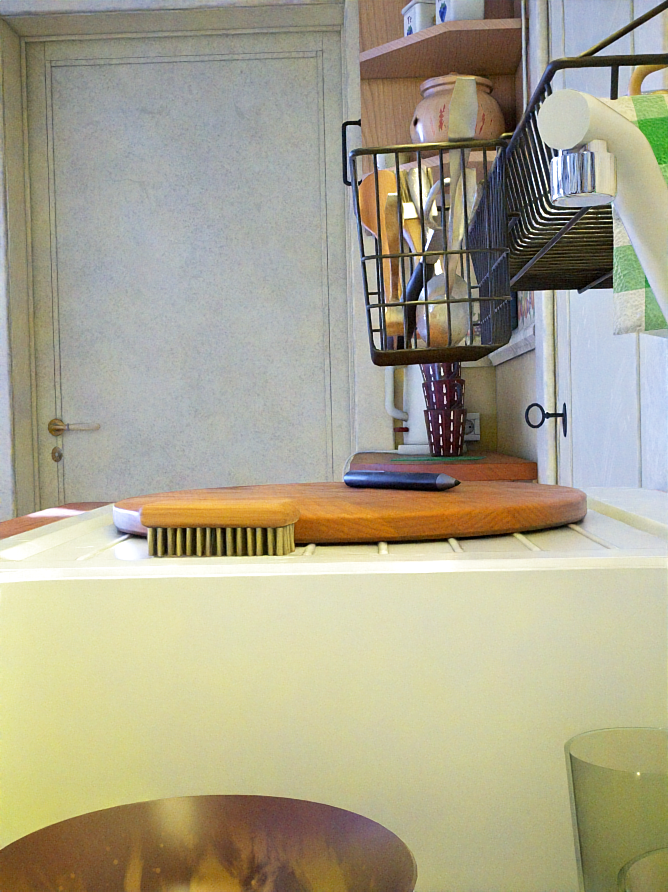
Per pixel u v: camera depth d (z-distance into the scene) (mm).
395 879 433
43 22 2962
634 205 455
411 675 559
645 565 559
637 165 442
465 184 692
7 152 2936
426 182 900
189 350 3089
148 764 562
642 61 556
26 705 561
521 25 2029
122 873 483
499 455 2445
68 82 3081
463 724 557
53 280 3091
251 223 3074
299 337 3077
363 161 2320
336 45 3049
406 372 2653
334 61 3050
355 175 706
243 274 3078
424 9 2175
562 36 1802
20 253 3025
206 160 3073
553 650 558
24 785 557
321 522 691
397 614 561
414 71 2268
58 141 3086
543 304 1948
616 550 591
